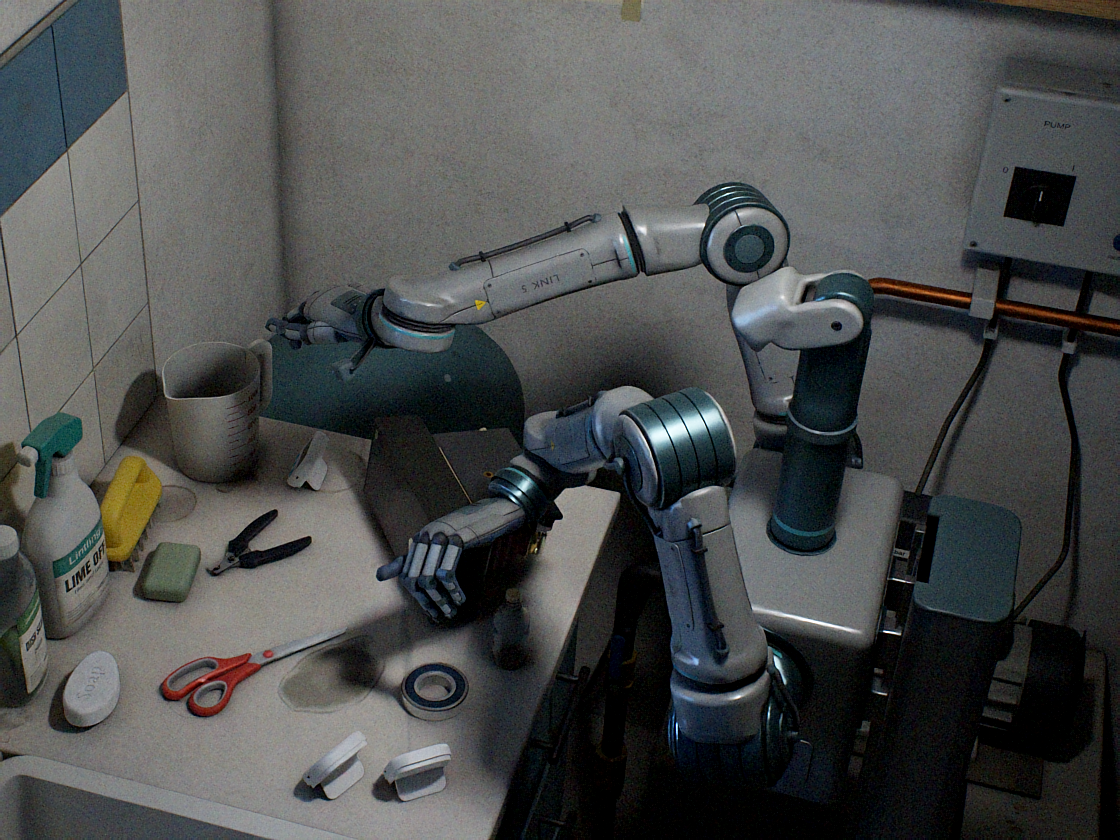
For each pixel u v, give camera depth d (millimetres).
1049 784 2536
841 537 1817
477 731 1943
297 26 2535
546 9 2411
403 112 2565
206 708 1943
